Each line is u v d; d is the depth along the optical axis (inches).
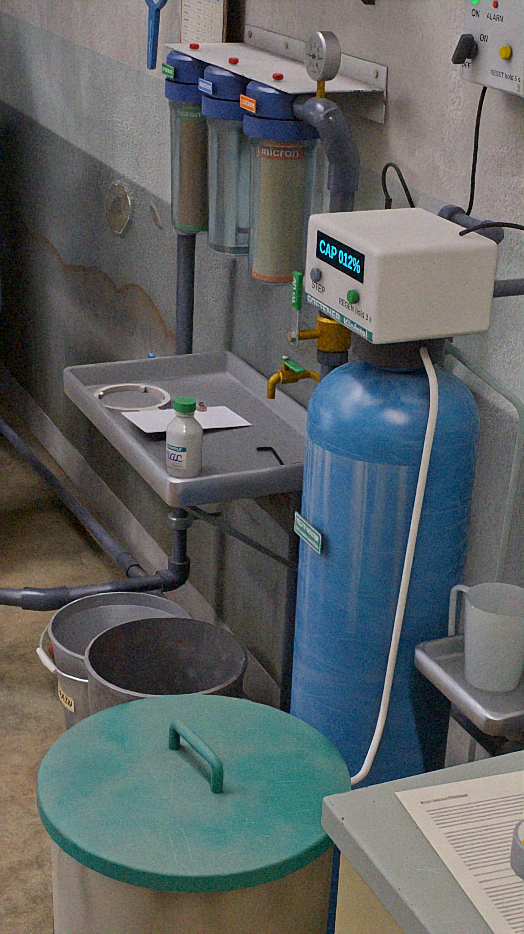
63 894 67.57
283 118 93.84
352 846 54.20
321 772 69.27
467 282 72.86
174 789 67.28
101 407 107.62
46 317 171.11
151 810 65.85
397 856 53.00
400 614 76.79
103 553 152.53
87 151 150.15
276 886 64.80
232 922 64.47
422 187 91.66
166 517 142.00
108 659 108.06
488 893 51.27
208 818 65.49
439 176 89.70
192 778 68.08
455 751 96.55
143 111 134.23
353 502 76.34
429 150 90.38
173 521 126.08
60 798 66.73
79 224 155.51
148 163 134.69
